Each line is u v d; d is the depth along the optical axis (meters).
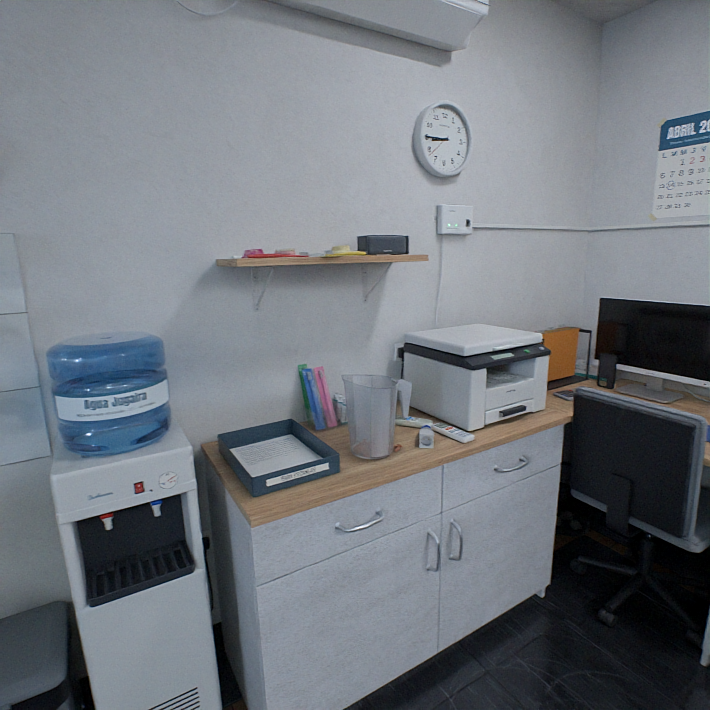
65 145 1.134
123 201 1.224
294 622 1.163
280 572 1.114
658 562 2.002
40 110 1.095
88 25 1.114
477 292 1.983
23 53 1.058
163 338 1.339
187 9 1.200
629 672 1.475
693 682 1.430
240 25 1.299
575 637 1.623
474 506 1.461
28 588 1.260
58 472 0.964
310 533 1.141
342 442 1.436
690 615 1.591
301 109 1.437
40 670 1.039
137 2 1.159
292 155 1.448
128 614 1.078
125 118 1.192
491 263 1.998
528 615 1.731
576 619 1.704
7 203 1.093
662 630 1.637
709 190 1.851
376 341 1.745
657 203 2.029
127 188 1.224
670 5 1.875
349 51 1.487
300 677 1.205
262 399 1.539
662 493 1.431
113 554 1.147
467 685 1.453
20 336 1.147
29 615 1.208
